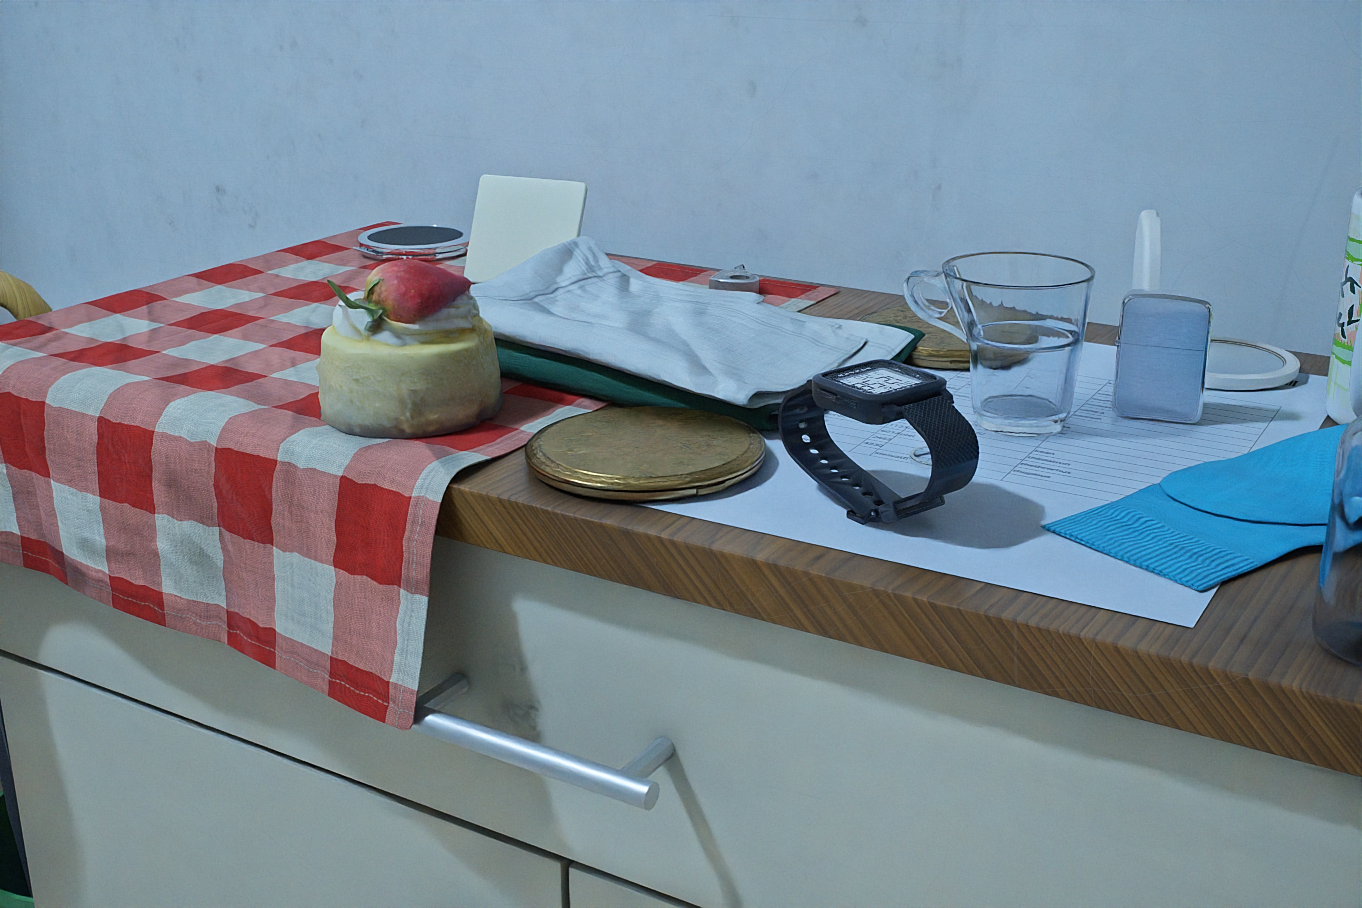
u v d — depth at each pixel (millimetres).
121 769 817
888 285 914
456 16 1016
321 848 750
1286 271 798
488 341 690
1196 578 535
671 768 621
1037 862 547
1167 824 517
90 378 735
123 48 1181
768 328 765
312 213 1131
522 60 1000
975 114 858
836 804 585
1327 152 772
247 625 693
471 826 695
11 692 849
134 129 1200
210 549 698
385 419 665
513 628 643
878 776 571
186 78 1156
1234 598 527
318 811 743
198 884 812
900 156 887
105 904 863
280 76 1109
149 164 1203
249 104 1132
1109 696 502
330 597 654
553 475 612
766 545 568
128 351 788
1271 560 551
